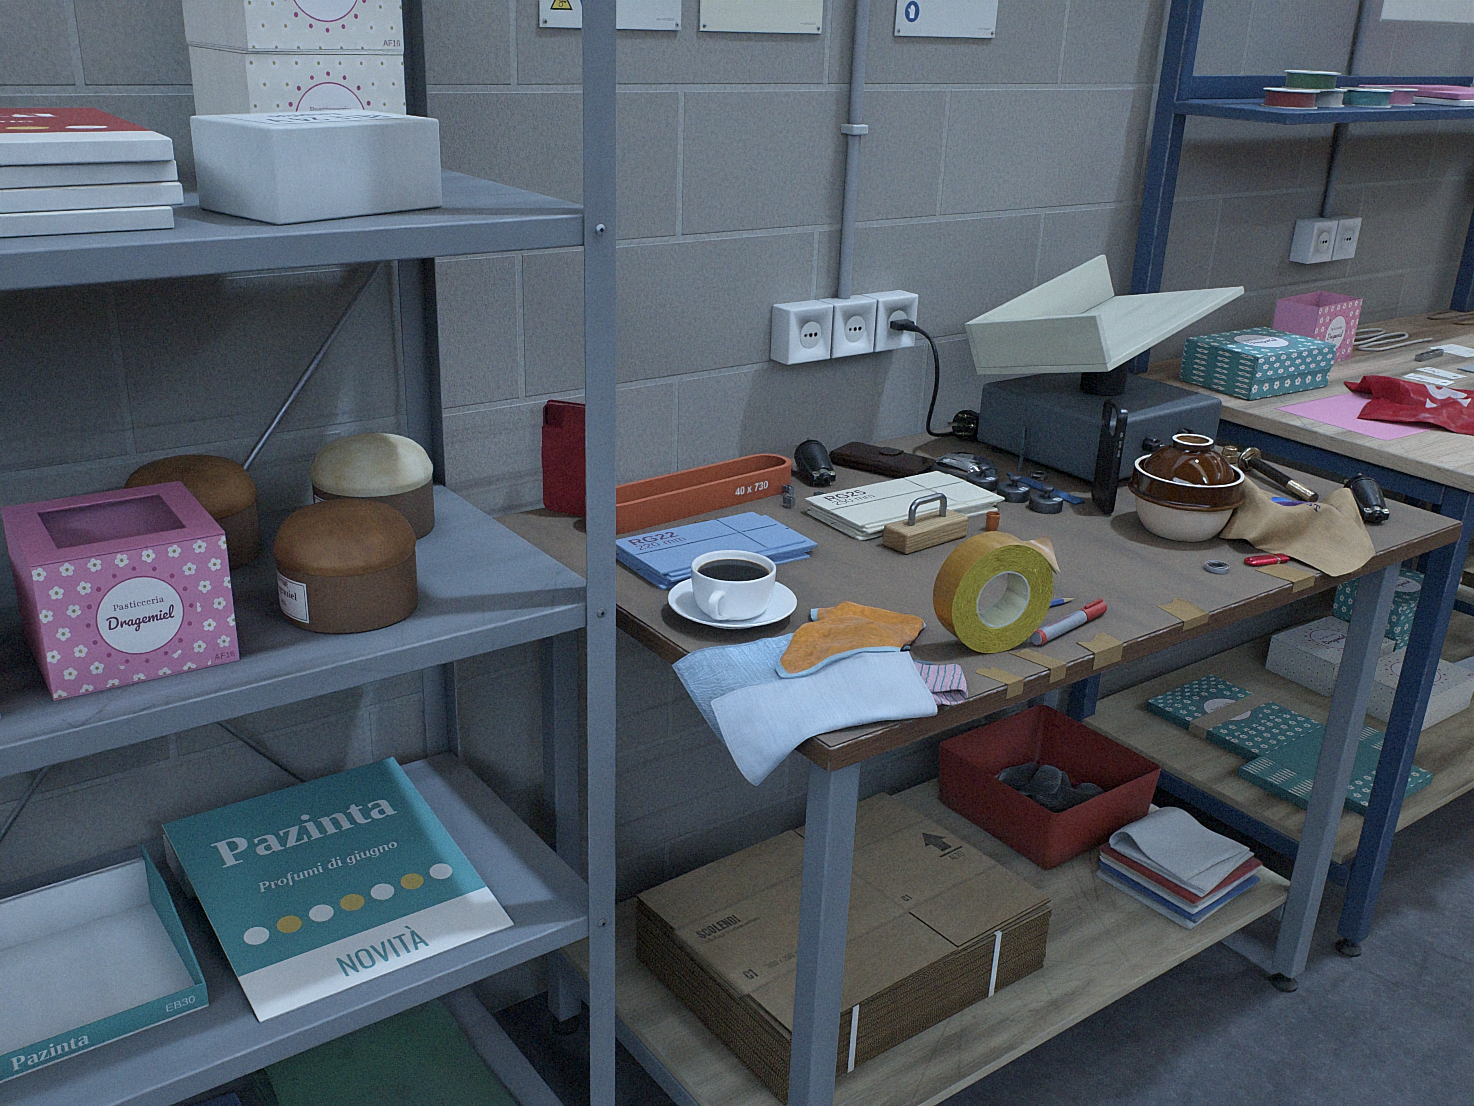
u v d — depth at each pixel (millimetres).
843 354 2108
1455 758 2701
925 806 2466
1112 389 2136
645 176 1848
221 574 1247
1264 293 2804
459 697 1946
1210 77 2423
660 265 1909
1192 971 2346
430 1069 1887
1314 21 2606
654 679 2156
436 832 1681
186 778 1738
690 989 1927
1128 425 2028
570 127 1758
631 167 1830
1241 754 2675
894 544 1794
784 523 1876
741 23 1854
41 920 1507
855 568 1736
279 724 1791
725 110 1889
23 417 1485
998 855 2331
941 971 1901
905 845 2138
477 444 1829
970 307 2304
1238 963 2371
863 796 2564
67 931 1525
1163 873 2192
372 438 1571
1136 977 2049
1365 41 2725
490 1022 1993
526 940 1546
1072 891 2244
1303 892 2233
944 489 1969
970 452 2209
